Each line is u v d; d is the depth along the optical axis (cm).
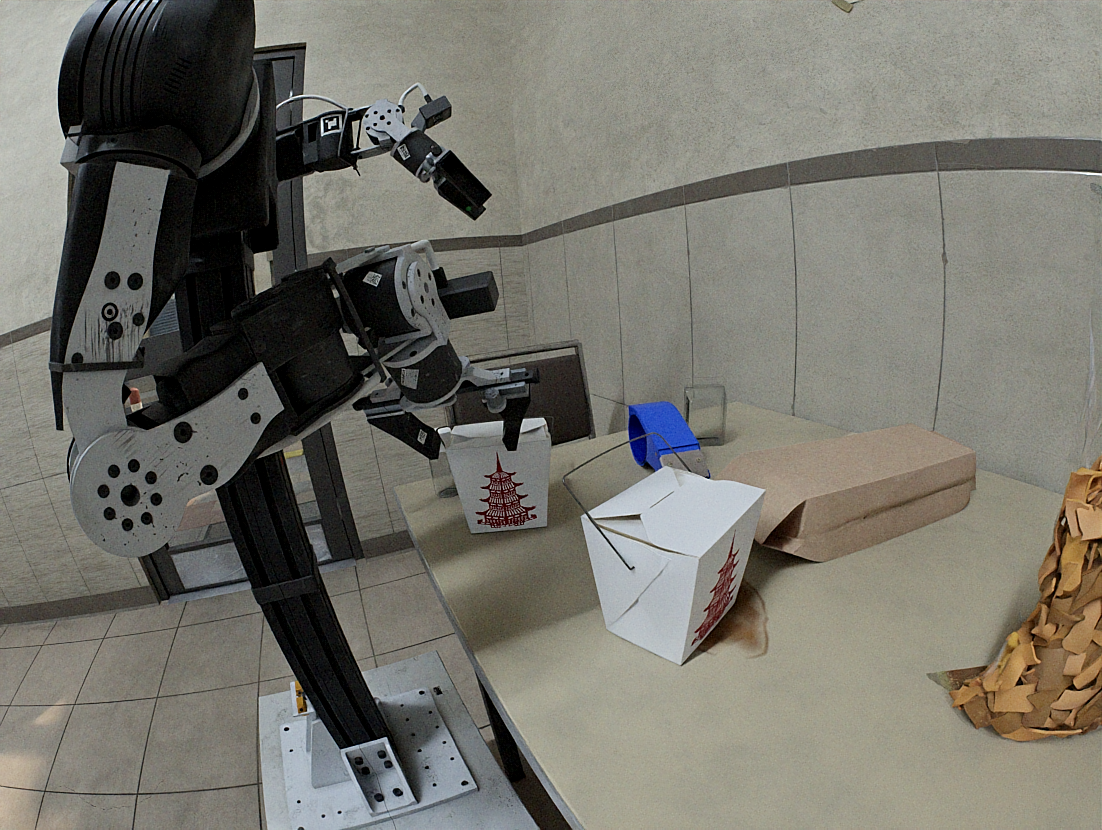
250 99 19.9
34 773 38.0
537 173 156.4
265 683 104.5
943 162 45.1
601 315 139.9
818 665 26.4
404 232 156.8
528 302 185.1
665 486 34.4
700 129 86.8
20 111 59.7
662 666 29.4
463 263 170.3
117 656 98.1
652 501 32.3
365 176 144.6
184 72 11.5
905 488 37.3
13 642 79.9
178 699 89.3
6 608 87.0
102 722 69.1
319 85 125.9
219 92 14.1
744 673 27.4
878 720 20.1
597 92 114.1
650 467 65.6
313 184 136.3
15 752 39.1
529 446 47.4
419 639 130.3
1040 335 38.7
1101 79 16.5
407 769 43.2
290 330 22.0
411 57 138.4
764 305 85.6
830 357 74.2
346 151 52.6
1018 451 44.2
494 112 160.2
